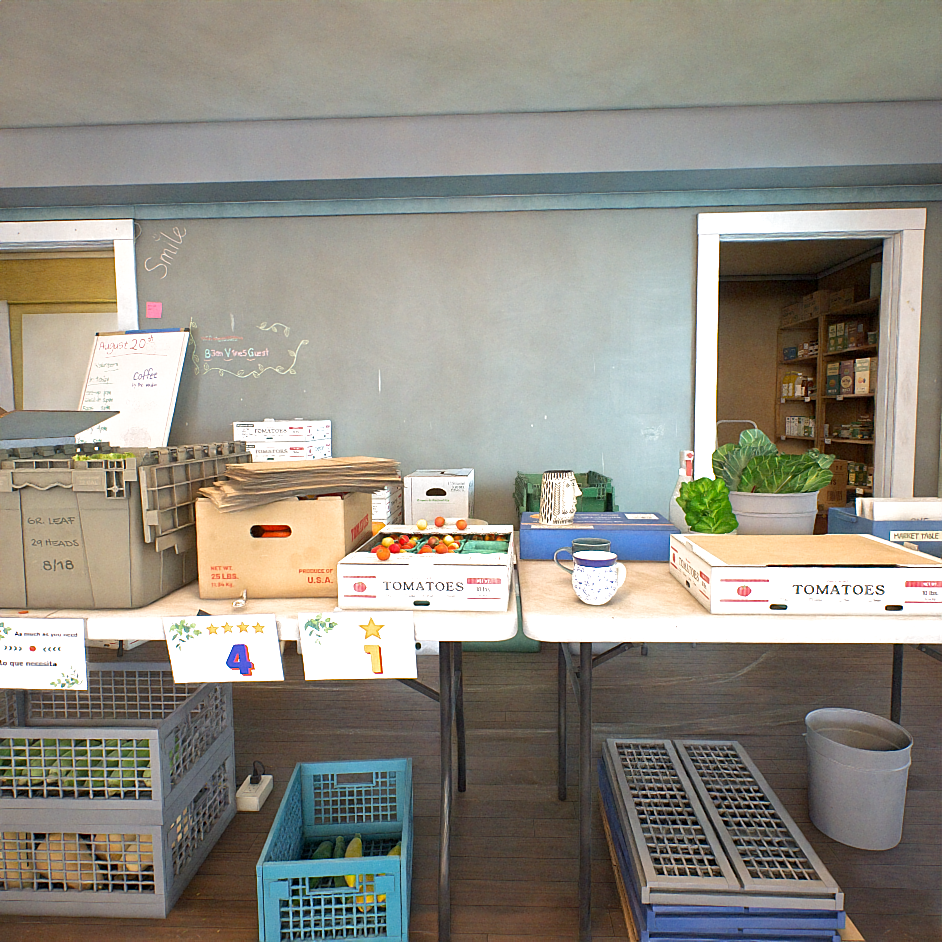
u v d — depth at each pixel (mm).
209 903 1529
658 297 3485
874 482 3665
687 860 1485
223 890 1570
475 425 3581
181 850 1565
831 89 2942
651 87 2907
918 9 2362
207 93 2918
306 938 1357
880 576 1228
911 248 3391
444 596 1289
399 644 1247
